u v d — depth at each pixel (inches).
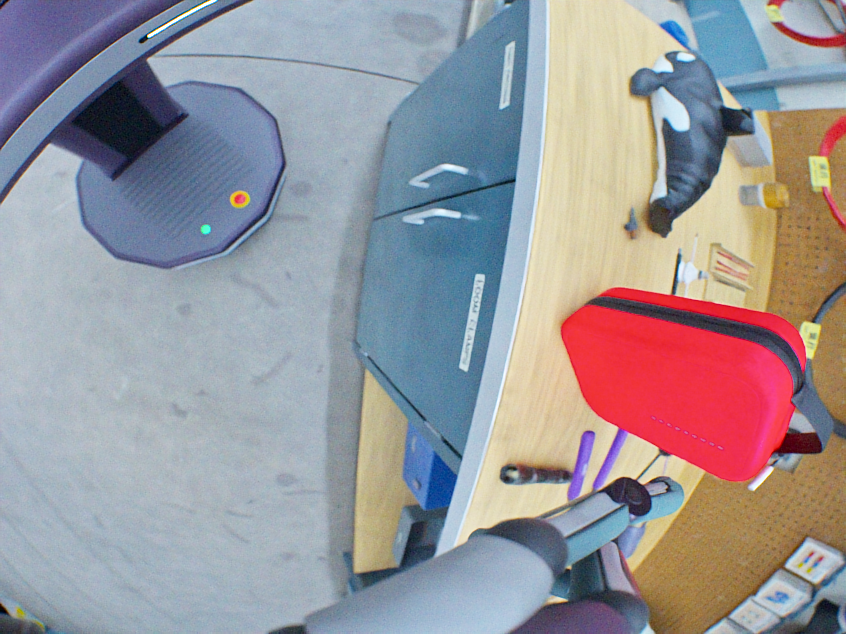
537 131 13.22
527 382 15.51
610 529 2.72
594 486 20.26
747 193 20.31
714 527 22.78
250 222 31.35
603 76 13.41
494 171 17.33
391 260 32.14
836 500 12.28
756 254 23.51
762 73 16.84
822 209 16.63
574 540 2.48
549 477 16.66
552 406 16.61
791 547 14.13
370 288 38.23
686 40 20.13
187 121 25.57
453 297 20.81
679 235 18.06
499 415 15.39
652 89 13.57
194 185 27.99
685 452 11.50
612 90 13.81
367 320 38.46
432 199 24.60
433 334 22.97
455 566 1.98
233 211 30.31
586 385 16.00
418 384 24.67
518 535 2.42
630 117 14.63
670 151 14.44
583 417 17.91
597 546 2.61
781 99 17.23
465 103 20.54
